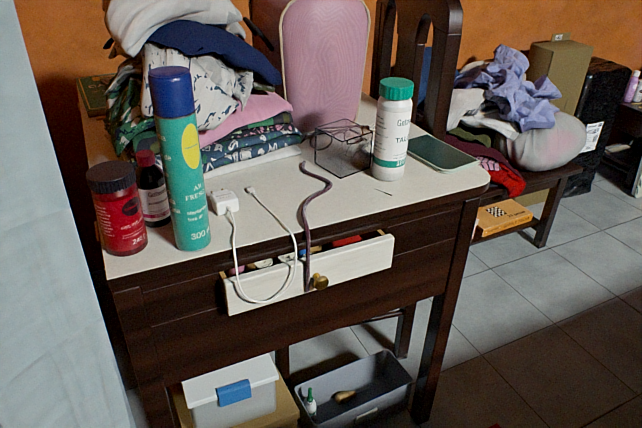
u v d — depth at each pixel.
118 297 0.704
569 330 1.630
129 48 0.788
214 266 0.759
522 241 2.055
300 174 0.918
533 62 1.959
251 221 0.783
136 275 0.675
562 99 2.019
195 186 0.659
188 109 0.605
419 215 0.905
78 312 0.331
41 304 0.306
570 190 2.346
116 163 0.671
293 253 0.836
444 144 1.021
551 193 1.889
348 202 0.838
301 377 1.451
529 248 2.015
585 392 1.421
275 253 0.799
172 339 0.796
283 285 0.802
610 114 2.184
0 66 0.239
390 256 0.881
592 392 1.421
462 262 1.028
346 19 0.957
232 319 0.832
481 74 1.735
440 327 1.119
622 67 2.080
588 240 2.071
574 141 1.752
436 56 1.034
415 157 0.982
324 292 0.898
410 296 1.019
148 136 0.843
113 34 0.790
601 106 2.124
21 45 0.242
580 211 2.266
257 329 0.870
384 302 0.991
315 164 0.953
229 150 0.894
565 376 1.469
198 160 0.649
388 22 1.266
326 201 0.839
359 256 0.846
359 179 0.907
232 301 0.771
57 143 1.460
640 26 2.339
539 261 1.943
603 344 1.579
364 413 1.254
